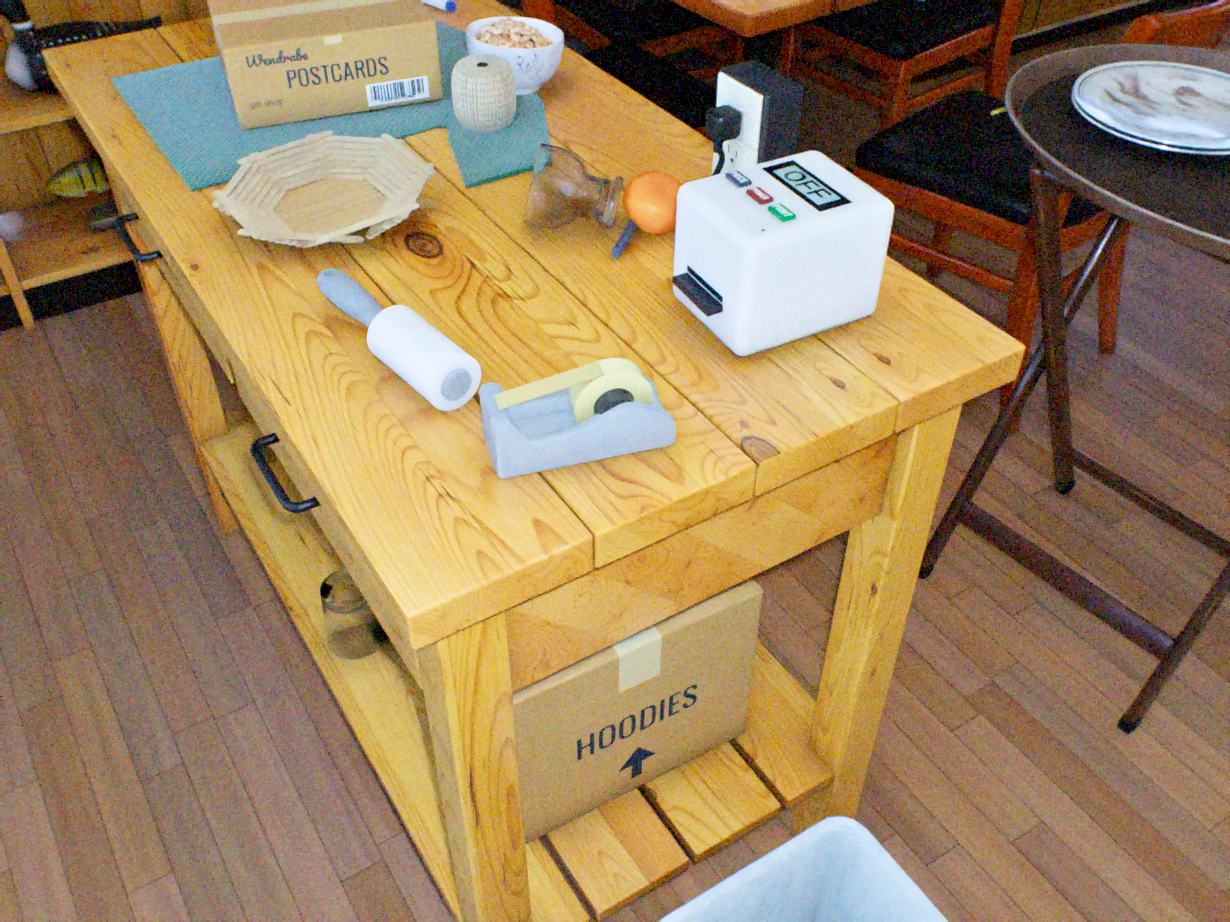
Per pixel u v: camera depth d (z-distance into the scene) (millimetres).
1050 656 1899
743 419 971
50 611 1969
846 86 2890
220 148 1344
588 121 1405
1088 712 1815
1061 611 1973
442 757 1037
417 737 1513
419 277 1138
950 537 2108
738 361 1034
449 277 1138
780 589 2010
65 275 2576
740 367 1027
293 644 1915
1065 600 1992
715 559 1068
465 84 1329
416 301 1106
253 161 1254
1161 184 1419
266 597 1994
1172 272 2793
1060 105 1591
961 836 1651
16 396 2418
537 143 1355
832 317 1048
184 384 1882
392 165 1262
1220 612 1972
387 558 848
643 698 1338
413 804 1438
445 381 953
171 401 2406
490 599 844
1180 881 1600
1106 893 1586
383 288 1125
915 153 2232
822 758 1486
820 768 1478
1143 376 2478
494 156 1330
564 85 1486
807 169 1045
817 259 993
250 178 1236
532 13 2050
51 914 1561
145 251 1719
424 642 831
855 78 3660
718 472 921
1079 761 1746
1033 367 1856
